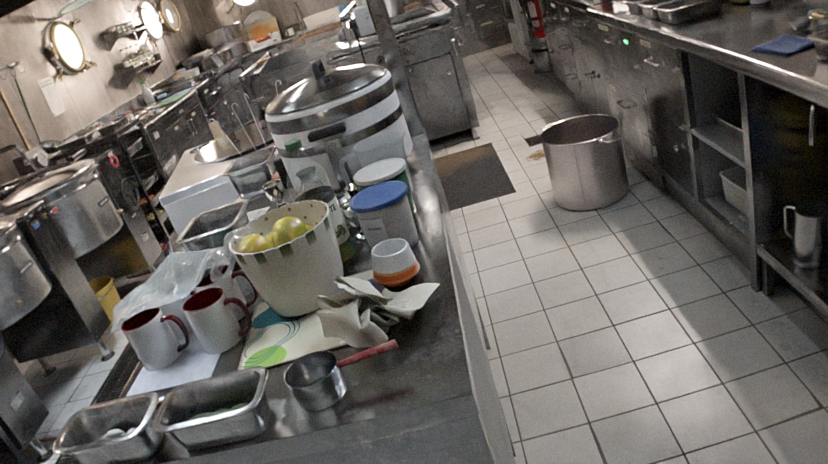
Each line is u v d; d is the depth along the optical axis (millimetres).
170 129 4834
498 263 2859
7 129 3759
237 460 842
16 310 2453
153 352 1074
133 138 4395
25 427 2355
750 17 2057
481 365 1263
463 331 964
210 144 2848
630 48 2724
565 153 2925
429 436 827
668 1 2505
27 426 2368
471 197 3630
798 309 1940
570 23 3864
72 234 3080
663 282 2331
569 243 2820
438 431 823
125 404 903
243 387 887
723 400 1720
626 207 2954
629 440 1713
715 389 1769
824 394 1596
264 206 1758
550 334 2273
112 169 3658
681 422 1705
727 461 1530
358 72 1588
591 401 1903
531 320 2388
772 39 1753
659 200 2914
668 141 2597
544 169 3680
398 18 4764
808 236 1768
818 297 1657
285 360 992
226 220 1544
